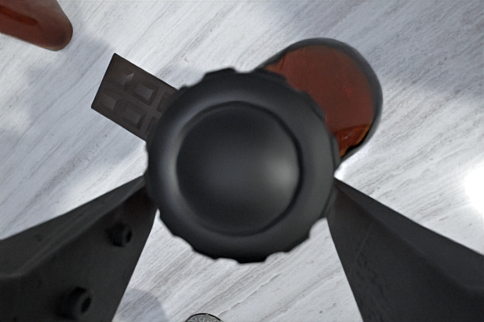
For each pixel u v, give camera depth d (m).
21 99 0.290
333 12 0.227
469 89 0.217
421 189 0.232
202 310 0.283
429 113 0.224
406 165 0.232
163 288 0.288
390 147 0.232
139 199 0.079
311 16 0.231
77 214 0.062
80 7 0.266
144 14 0.256
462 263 0.051
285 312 0.268
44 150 0.293
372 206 0.073
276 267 0.264
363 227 0.072
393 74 0.225
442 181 0.229
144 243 0.086
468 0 0.210
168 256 0.283
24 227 0.310
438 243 0.057
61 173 0.293
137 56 0.262
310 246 0.255
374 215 0.068
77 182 0.291
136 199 0.078
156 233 0.282
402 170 0.233
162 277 0.287
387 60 0.225
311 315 0.263
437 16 0.215
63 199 0.297
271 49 0.240
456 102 0.220
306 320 0.265
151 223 0.089
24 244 0.051
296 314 0.266
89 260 0.059
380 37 0.224
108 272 0.067
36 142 0.294
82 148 0.285
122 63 0.262
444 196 0.230
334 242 0.089
